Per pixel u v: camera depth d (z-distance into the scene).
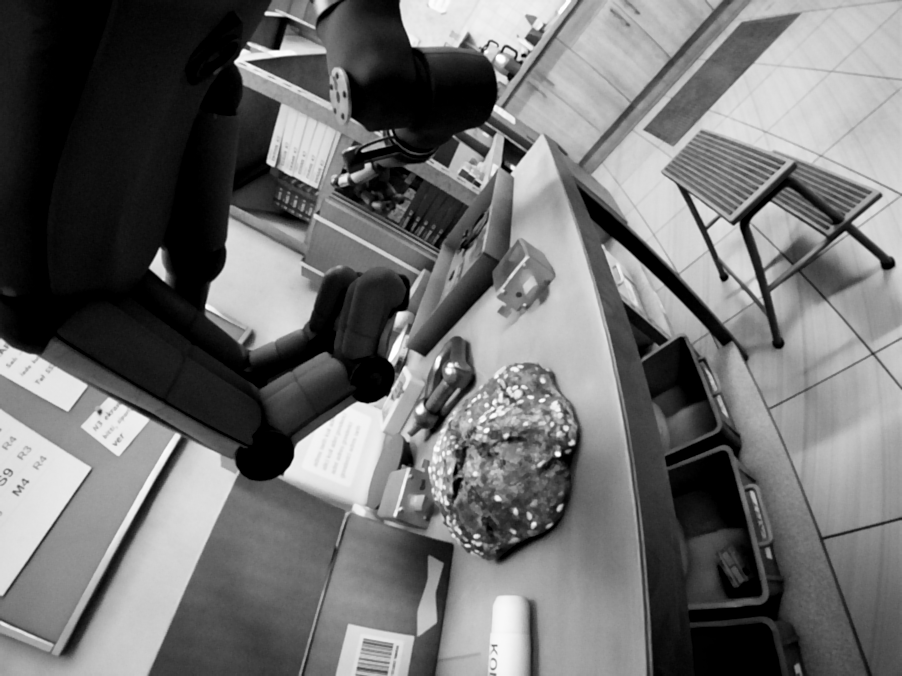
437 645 0.153
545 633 0.108
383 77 0.197
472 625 0.144
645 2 1.348
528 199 0.420
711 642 0.429
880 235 0.502
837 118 0.656
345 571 0.157
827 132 0.683
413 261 0.709
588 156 2.206
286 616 0.124
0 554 0.239
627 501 0.113
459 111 0.243
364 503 0.411
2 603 0.217
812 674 0.281
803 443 0.543
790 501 0.447
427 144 0.295
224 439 0.063
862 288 0.520
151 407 0.053
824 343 0.575
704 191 0.595
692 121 1.371
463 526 0.154
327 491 0.395
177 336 0.071
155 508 0.404
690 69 1.549
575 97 1.873
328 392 0.079
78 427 0.380
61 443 0.353
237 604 0.112
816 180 0.514
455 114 0.245
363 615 0.147
